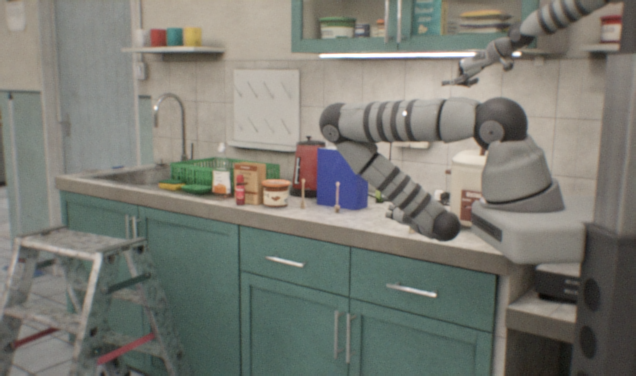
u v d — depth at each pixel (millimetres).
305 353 2315
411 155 2611
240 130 3129
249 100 3067
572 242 1260
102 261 2094
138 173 3301
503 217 1325
